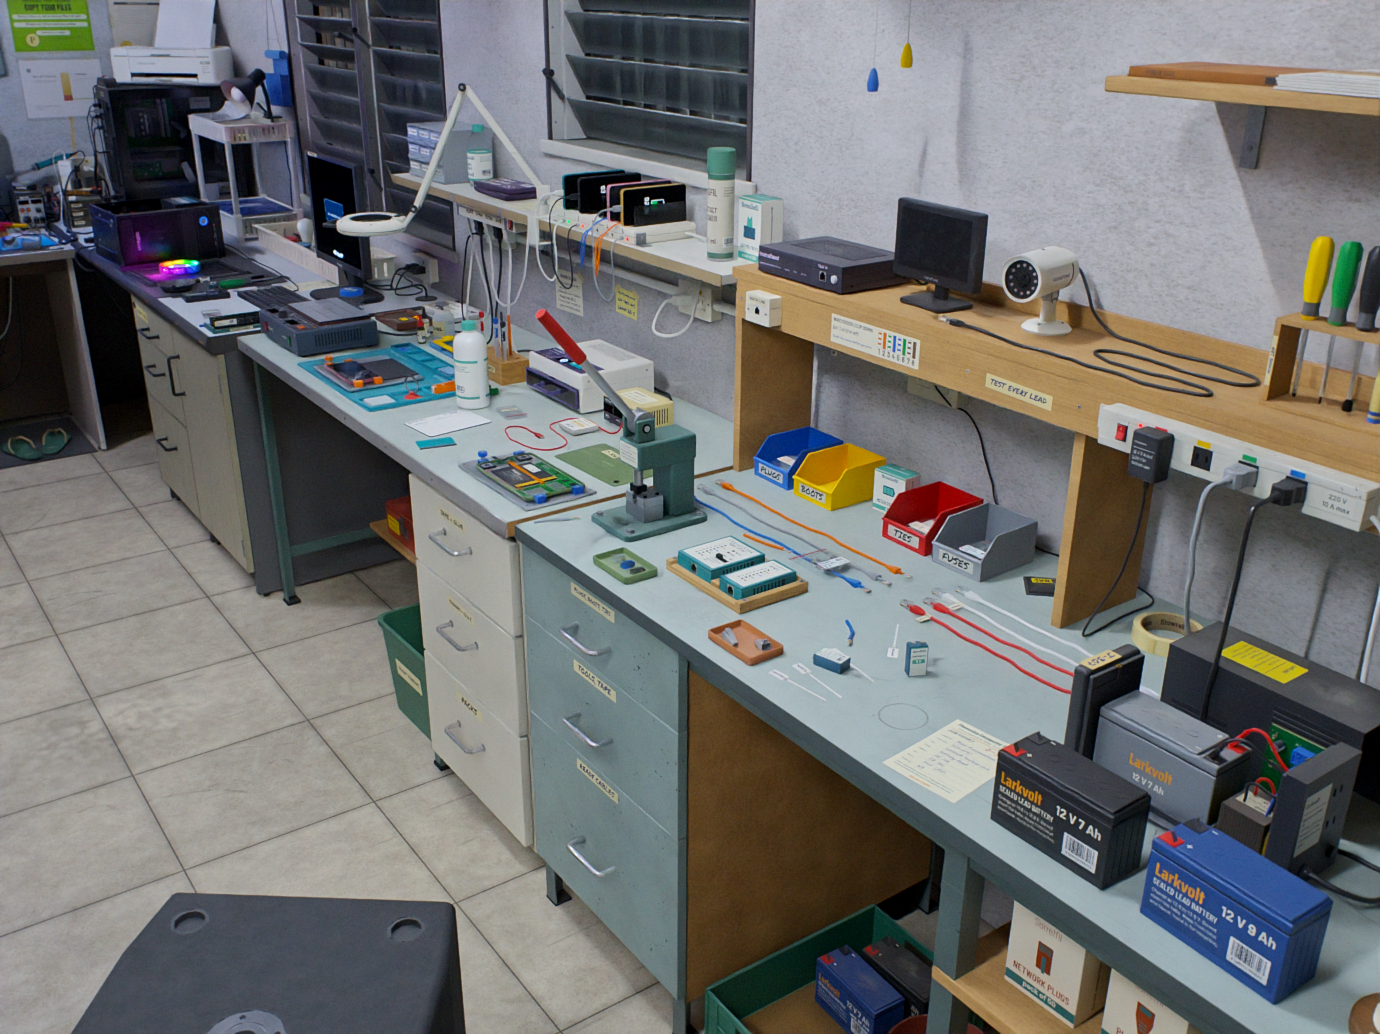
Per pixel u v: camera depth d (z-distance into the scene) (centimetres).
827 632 182.8
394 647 299.7
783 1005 218.2
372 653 336.8
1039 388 175.9
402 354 318.0
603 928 241.1
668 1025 219.1
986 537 211.6
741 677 171.0
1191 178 174.3
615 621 197.3
